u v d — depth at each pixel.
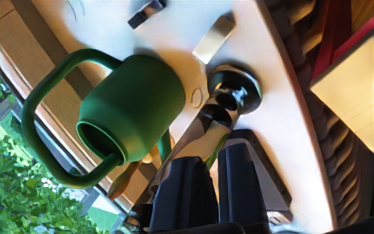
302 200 0.483
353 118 0.286
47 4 0.444
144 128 0.375
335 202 0.661
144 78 0.391
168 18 0.354
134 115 0.366
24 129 0.316
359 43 0.231
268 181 0.457
